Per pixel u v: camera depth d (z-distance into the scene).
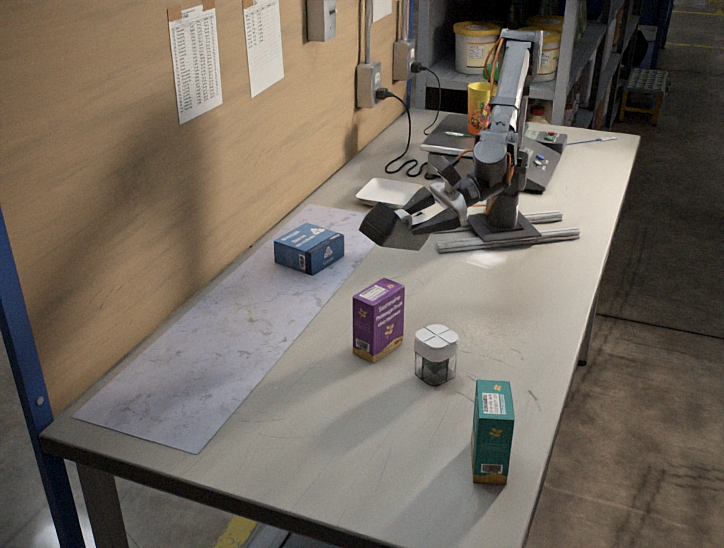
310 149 1.996
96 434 1.238
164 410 1.287
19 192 1.111
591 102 3.596
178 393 1.325
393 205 1.945
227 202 1.658
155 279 1.464
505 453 1.114
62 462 1.311
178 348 1.439
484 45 2.653
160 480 1.171
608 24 3.415
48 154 1.149
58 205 1.189
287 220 1.912
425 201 1.487
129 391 1.330
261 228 1.826
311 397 1.319
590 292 1.618
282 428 1.251
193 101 1.468
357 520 1.085
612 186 2.096
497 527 1.075
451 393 1.329
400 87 2.554
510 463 1.183
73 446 1.218
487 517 1.090
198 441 1.222
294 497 1.122
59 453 1.237
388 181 2.070
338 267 1.705
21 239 1.131
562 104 2.541
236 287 1.630
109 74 1.239
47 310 1.210
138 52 1.295
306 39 1.858
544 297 1.601
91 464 1.218
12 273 1.126
